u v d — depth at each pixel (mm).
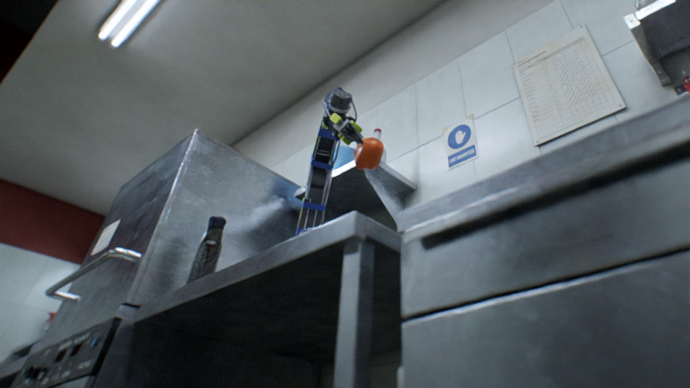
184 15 2425
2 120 3129
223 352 1288
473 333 582
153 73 2761
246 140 3183
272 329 1206
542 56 1619
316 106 2703
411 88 2100
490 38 1900
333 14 2412
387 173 1608
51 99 2956
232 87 2848
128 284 1208
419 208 770
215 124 3133
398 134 1973
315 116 2640
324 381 1496
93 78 2801
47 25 2488
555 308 529
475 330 582
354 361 633
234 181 1603
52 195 3913
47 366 1251
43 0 4119
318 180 1385
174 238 1332
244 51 2617
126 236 1455
